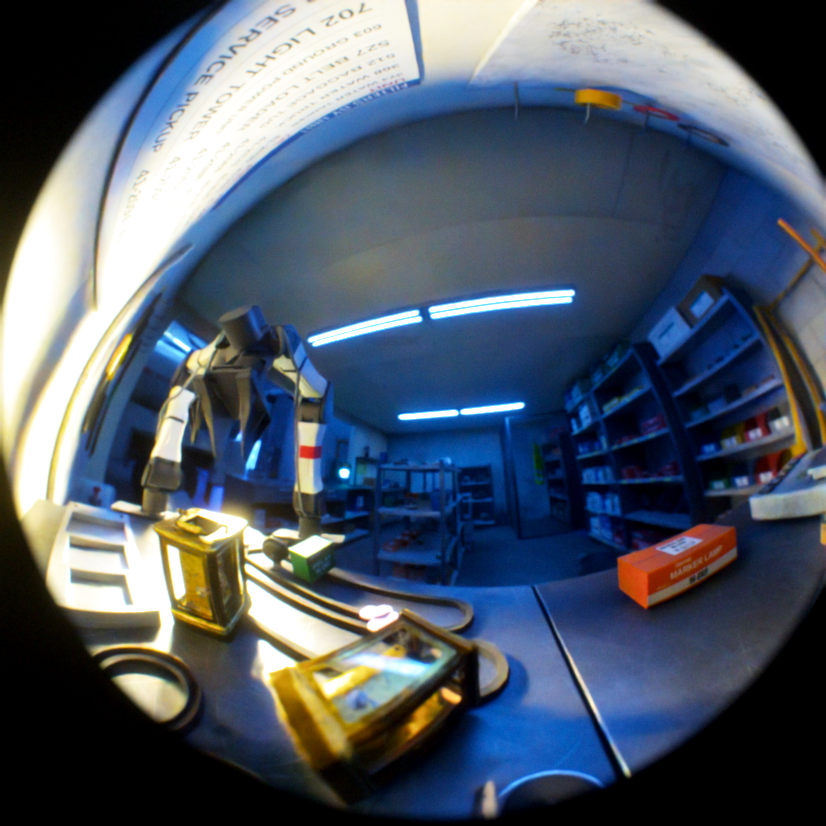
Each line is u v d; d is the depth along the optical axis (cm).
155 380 142.7
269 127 10.8
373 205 80.7
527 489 396.4
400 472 484.6
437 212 86.3
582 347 191.8
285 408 698.0
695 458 71.0
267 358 27.8
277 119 10.1
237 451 248.6
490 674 7.2
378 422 441.0
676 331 86.7
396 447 520.4
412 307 144.3
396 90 15.1
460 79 14.8
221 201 23.9
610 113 23.9
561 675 5.2
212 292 106.3
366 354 204.1
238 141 9.3
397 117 33.4
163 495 19.0
